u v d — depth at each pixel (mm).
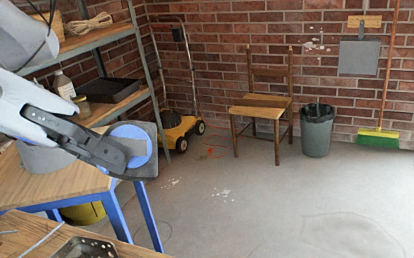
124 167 372
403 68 2118
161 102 2957
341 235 1752
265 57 2432
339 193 2040
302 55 2328
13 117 290
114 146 364
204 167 2405
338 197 2009
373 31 2072
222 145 2657
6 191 861
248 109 2240
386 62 2139
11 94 288
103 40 1752
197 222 1920
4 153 1041
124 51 2447
